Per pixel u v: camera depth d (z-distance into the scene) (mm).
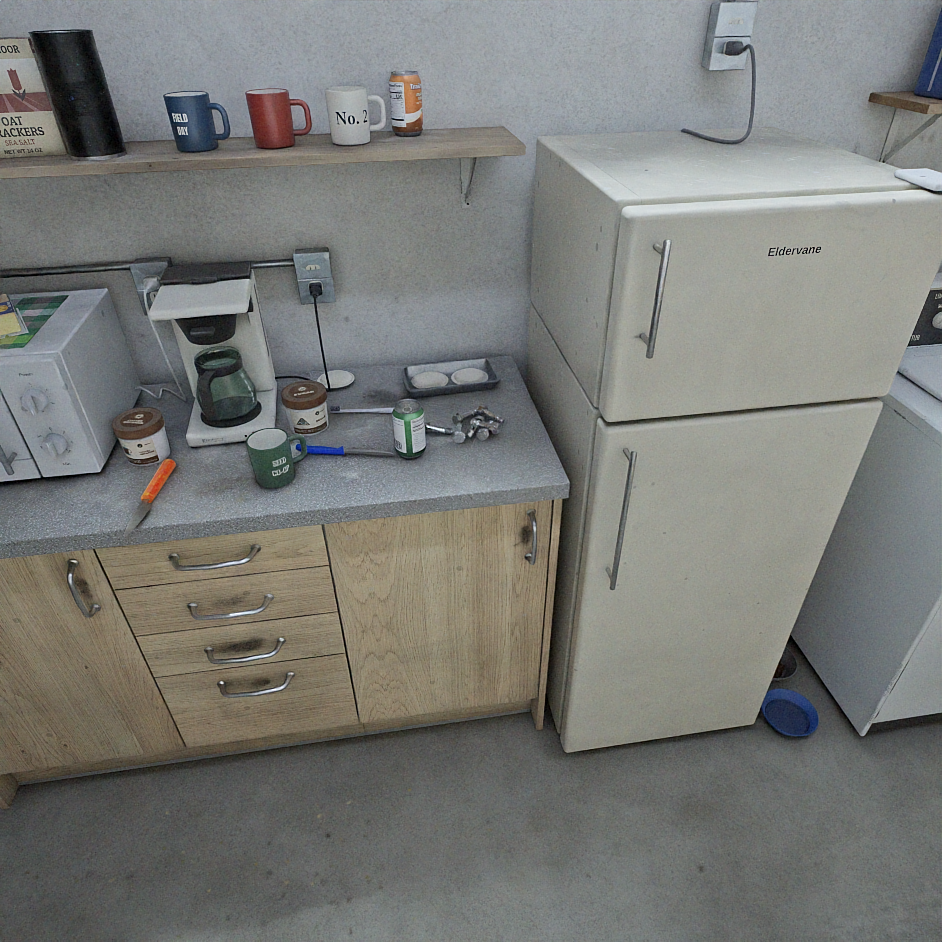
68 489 1342
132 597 1391
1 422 1267
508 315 1764
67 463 1339
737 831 1674
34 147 1276
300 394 1457
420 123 1393
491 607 1577
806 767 1807
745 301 1085
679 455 1253
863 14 1477
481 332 1780
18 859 1641
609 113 1515
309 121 1320
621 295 1050
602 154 1287
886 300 1125
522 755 1845
